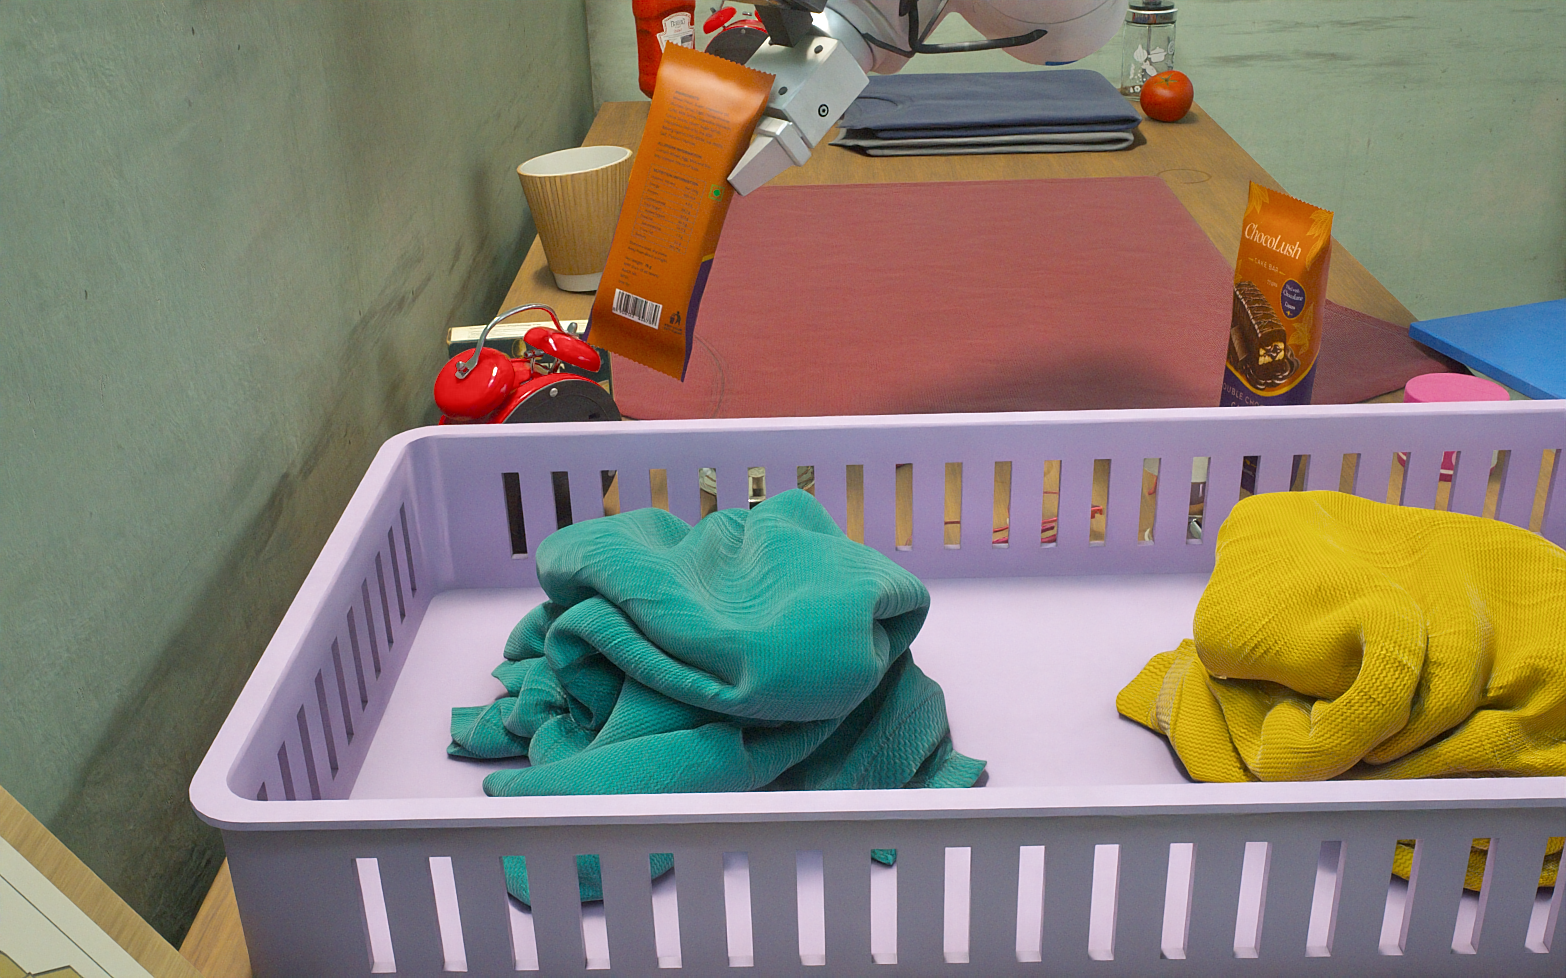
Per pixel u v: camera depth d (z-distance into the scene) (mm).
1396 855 677
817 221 1596
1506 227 2275
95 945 429
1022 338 1285
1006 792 584
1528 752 664
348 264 1021
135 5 704
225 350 804
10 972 401
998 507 1025
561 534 782
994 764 766
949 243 1518
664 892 689
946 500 1036
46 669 610
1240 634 712
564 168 1457
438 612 912
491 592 930
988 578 926
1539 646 673
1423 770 670
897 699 745
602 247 1404
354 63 1045
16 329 593
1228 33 2161
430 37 1255
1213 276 1409
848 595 696
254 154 853
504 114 1563
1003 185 1695
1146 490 958
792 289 1410
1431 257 2295
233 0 826
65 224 634
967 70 2185
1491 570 716
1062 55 993
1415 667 661
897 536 993
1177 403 1157
